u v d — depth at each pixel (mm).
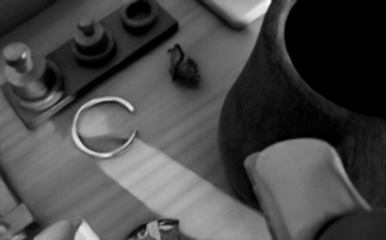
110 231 327
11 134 379
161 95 373
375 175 149
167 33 395
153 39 388
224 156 266
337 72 274
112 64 381
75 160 358
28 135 376
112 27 400
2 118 388
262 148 219
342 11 223
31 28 430
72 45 382
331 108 161
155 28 392
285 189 51
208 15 404
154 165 345
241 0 384
